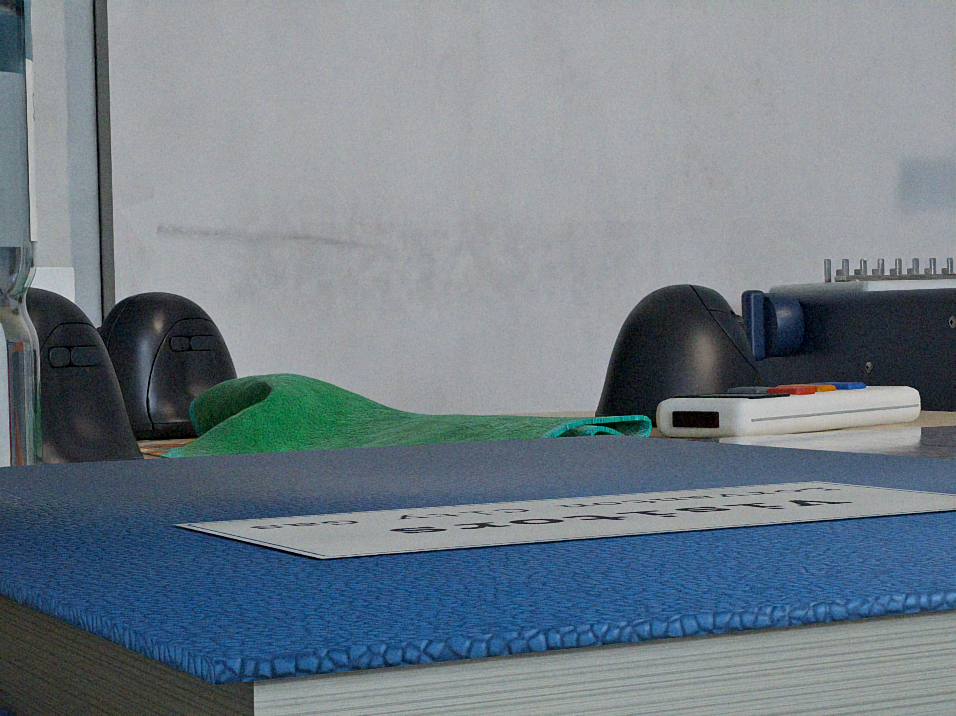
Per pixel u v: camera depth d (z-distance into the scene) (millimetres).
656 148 1533
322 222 1428
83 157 1389
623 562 268
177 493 398
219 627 219
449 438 812
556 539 294
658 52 1533
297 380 882
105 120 1379
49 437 729
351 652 203
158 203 1381
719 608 224
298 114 1420
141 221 1377
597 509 339
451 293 1468
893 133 1618
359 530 314
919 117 1628
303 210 1422
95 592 251
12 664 283
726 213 1558
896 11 1618
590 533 301
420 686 211
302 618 224
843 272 1433
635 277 1527
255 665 199
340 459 486
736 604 227
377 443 841
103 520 345
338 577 260
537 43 1493
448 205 1466
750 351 1061
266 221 1412
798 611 226
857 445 798
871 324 1326
